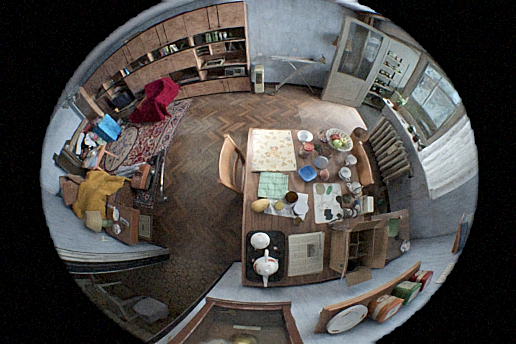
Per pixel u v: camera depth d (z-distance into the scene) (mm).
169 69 1558
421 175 850
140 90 1811
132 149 1961
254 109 2182
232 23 846
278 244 728
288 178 889
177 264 1252
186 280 1164
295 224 770
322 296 435
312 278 626
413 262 345
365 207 666
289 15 765
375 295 184
